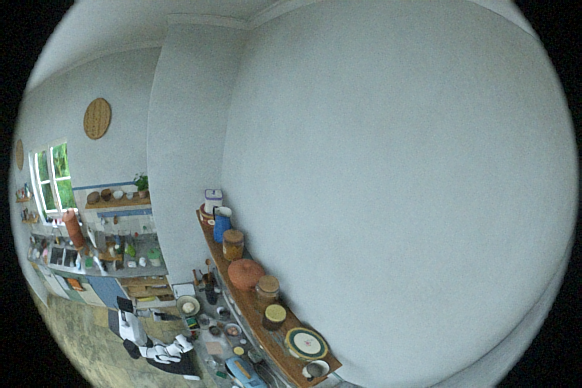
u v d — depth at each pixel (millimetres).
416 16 239
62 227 778
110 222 1438
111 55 736
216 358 926
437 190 311
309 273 650
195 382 910
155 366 764
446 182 293
